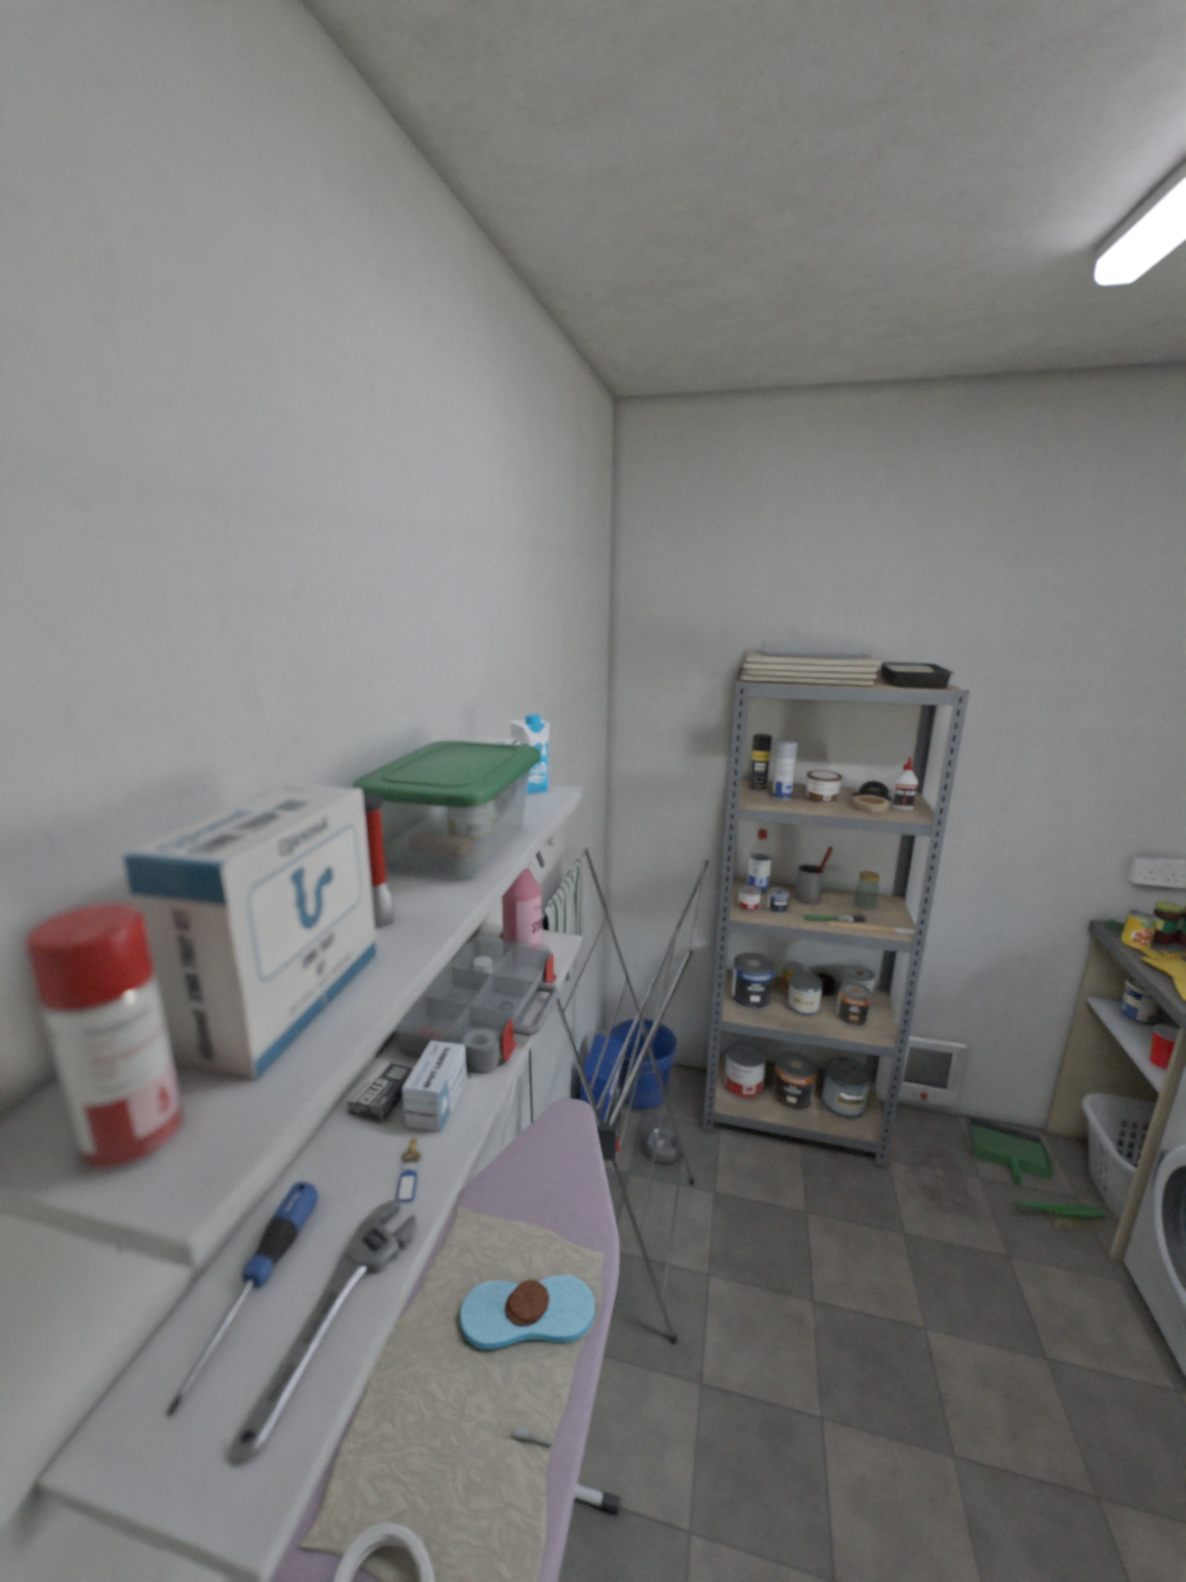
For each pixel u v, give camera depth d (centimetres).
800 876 246.3
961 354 185.1
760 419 221.6
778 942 271.5
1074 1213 222.9
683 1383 180.3
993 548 215.3
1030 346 178.6
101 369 54.5
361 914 69.7
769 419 220.9
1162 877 225.9
